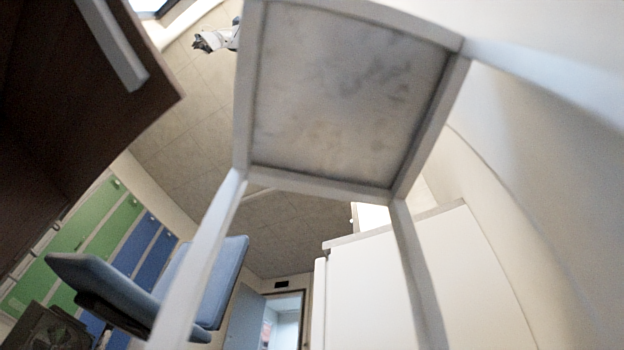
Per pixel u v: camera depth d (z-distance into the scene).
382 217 0.952
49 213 0.512
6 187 0.369
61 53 0.303
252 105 0.385
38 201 0.479
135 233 1.979
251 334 3.163
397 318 0.549
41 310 0.394
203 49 0.780
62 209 0.571
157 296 0.689
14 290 0.679
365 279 0.703
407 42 0.325
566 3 0.111
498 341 0.360
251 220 3.265
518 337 0.337
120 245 1.758
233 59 1.970
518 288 0.400
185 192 3.011
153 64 0.344
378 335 0.533
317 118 0.412
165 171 2.801
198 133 2.446
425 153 0.407
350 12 0.279
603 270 0.137
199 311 0.601
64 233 1.240
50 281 0.969
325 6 0.275
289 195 2.936
